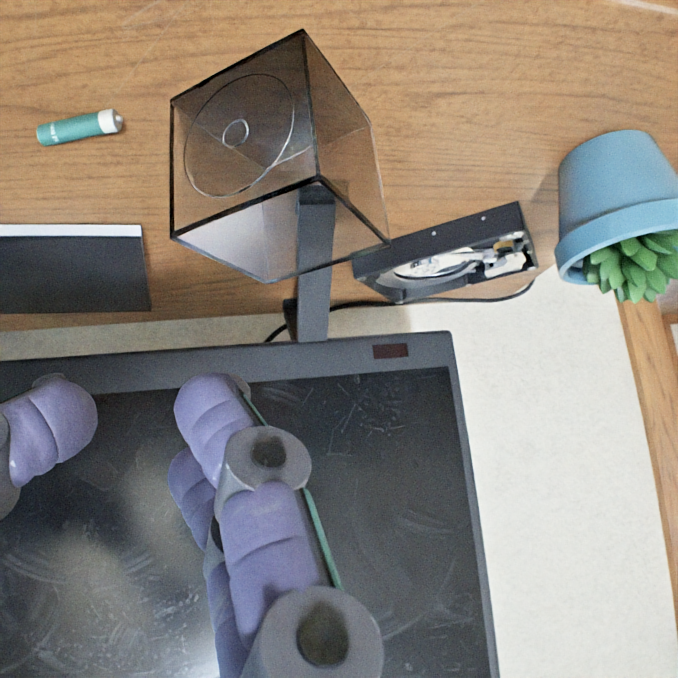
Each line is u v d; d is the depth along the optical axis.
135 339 0.575
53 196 0.296
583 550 0.584
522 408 0.619
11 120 0.225
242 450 0.058
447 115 0.265
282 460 0.058
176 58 0.206
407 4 0.191
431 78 0.236
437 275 0.479
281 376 0.400
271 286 0.497
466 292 0.585
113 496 0.358
